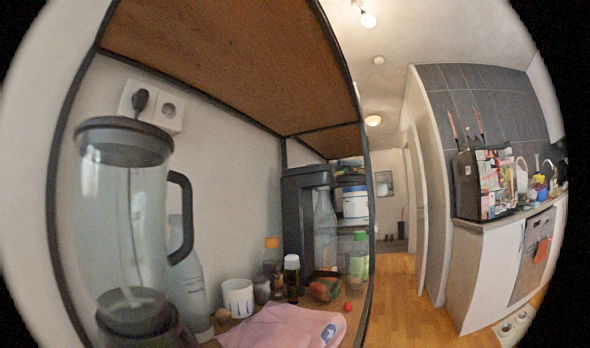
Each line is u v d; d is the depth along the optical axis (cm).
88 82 18.7
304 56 33.7
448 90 110.8
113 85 24.3
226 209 52.5
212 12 20.4
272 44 30.0
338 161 157.5
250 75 39.7
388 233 426.5
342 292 48.0
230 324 33.9
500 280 36.5
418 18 73.2
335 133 93.0
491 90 76.7
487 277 45.6
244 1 19.2
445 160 115.2
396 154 435.2
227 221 52.2
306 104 54.9
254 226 62.9
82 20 10.4
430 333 69.6
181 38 24.5
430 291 123.4
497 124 77.5
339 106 55.7
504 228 44.4
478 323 38.3
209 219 46.5
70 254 14.8
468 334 40.0
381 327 104.6
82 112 18.8
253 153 67.3
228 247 50.9
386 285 181.3
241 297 37.7
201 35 25.1
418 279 147.6
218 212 49.7
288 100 52.4
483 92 84.6
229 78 40.0
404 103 207.3
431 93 121.8
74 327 7.7
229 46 29.4
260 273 62.0
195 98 45.3
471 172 74.1
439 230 126.4
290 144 96.5
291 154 96.1
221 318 33.4
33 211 8.8
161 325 13.0
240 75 39.3
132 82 25.5
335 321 29.5
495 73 66.9
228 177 54.8
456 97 106.2
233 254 52.2
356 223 68.0
